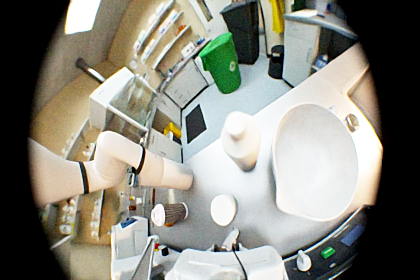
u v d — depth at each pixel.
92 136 0.656
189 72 1.711
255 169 0.203
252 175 0.203
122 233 0.249
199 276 0.062
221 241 0.181
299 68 0.485
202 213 0.249
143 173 0.165
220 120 1.492
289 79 0.731
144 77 1.829
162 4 0.665
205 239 0.208
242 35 0.996
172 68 1.939
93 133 0.678
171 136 1.703
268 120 0.216
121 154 0.122
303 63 0.401
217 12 1.010
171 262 0.156
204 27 1.242
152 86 2.127
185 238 0.246
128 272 0.081
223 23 1.212
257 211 0.163
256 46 1.134
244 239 0.152
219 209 0.173
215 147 0.308
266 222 0.139
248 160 0.123
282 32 0.554
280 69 0.840
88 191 0.059
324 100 0.095
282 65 0.787
